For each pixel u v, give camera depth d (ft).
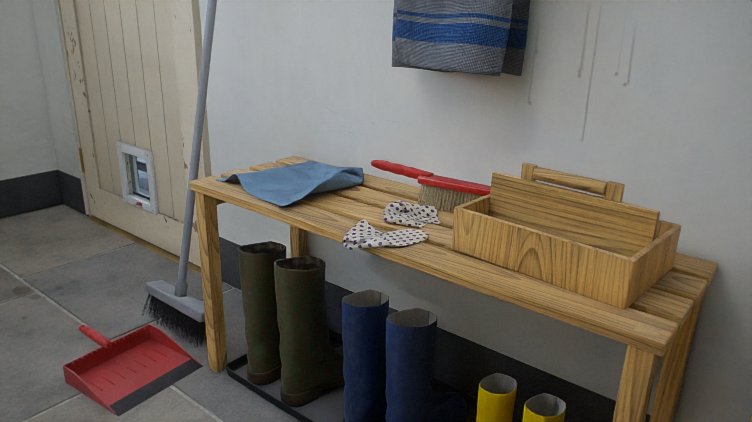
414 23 3.753
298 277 4.121
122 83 6.851
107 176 7.668
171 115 6.371
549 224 3.218
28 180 8.260
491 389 3.642
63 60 7.598
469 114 4.019
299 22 4.804
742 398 3.358
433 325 3.703
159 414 4.407
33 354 5.093
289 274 4.093
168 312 5.392
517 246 3.023
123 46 6.639
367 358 3.939
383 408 4.273
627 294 2.681
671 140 3.256
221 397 4.611
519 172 3.890
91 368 4.907
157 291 5.472
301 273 4.123
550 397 3.438
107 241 7.440
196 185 4.361
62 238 7.495
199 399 4.582
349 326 3.852
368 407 4.098
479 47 3.449
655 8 3.145
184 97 6.092
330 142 4.921
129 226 7.574
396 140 4.474
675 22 3.102
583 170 3.613
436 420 4.079
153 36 6.215
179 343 5.309
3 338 5.315
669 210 3.354
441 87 4.106
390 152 4.540
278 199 4.041
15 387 4.664
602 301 2.770
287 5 4.842
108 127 7.325
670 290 2.934
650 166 3.360
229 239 6.214
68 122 7.938
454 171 4.212
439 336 4.688
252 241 5.964
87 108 7.498
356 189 4.320
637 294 2.790
